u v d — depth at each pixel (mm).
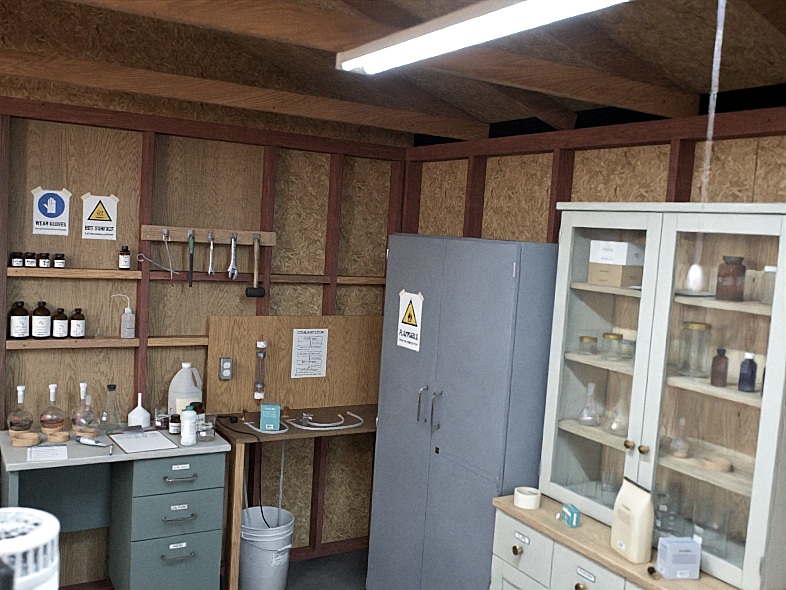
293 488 4247
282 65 3898
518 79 2307
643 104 2585
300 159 4052
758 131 2433
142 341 3652
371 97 3965
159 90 2958
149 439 3380
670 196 2726
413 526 3317
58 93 3428
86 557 3717
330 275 4124
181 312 3821
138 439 3369
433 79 3427
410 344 3350
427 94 3613
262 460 4133
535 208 3475
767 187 2501
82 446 3227
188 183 3768
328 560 4243
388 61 1949
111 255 3622
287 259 4078
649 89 2592
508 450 2827
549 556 2535
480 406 2918
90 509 3567
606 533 2505
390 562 3481
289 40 1937
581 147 3120
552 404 2805
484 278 2904
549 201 3266
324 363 4142
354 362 4236
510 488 2853
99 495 3581
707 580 2194
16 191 3387
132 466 3232
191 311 3846
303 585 3929
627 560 2300
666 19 2307
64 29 3411
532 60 2326
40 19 3358
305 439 4251
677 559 2184
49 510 3475
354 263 4284
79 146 3497
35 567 1619
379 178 4305
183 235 3674
